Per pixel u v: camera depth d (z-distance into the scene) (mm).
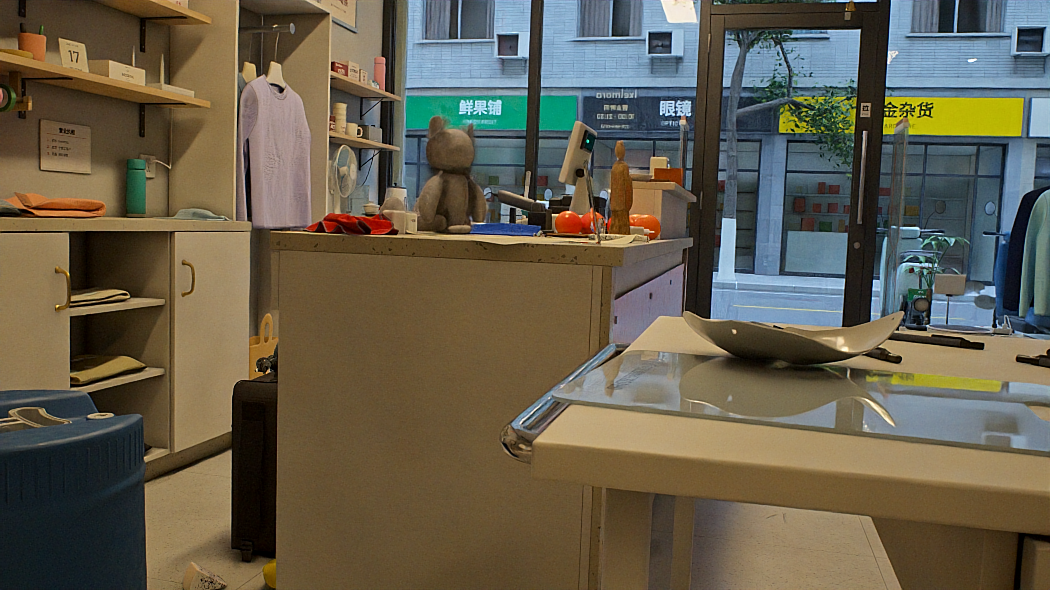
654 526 2667
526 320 1586
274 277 1714
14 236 2237
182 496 2773
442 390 1637
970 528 441
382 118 5320
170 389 2929
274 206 3625
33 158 2744
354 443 1691
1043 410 590
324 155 3934
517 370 1597
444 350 1630
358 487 1696
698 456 440
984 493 404
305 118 3798
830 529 2693
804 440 481
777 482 428
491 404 1614
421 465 1659
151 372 2848
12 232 2465
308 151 3791
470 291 1609
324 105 3917
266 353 3625
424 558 1670
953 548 472
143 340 2929
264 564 2262
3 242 2204
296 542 1739
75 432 1035
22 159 2702
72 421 1227
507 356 1600
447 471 1646
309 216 3789
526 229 2402
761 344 717
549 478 458
